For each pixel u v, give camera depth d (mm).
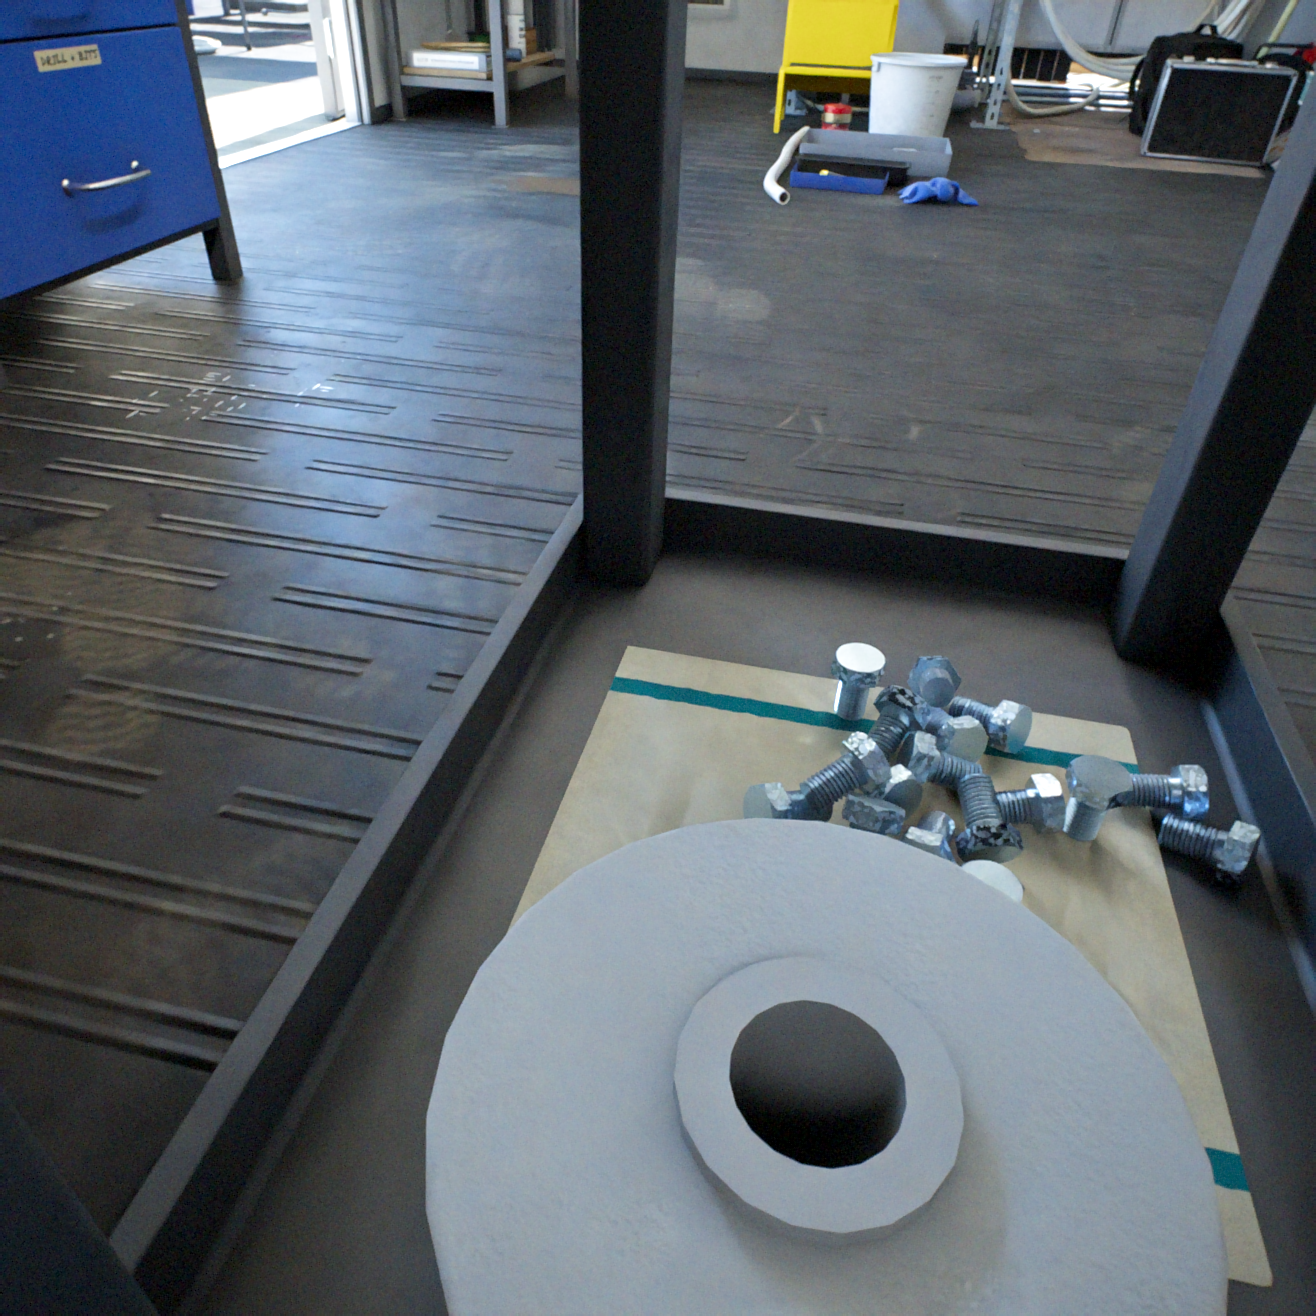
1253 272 532
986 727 569
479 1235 126
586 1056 147
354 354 1576
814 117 3908
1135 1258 127
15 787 772
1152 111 3387
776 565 740
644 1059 147
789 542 730
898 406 1479
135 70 1535
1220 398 551
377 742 830
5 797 763
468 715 523
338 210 2360
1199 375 589
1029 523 1190
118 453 1256
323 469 1240
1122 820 534
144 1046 599
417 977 439
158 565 1043
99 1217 520
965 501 1232
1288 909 485
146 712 850
